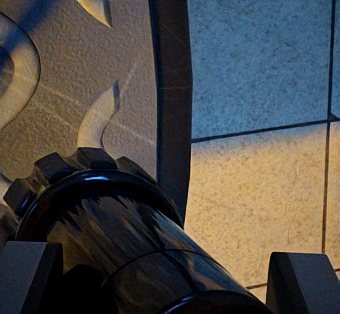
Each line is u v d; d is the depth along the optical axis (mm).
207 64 905
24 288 92
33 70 209
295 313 89
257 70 925
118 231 109
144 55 217
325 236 1036
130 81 218
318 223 1026
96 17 209
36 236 134
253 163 967
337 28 936
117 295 91
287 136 968
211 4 881
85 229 116
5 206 220
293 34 923
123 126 222
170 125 229
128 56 215
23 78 209
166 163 233
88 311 96
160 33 218
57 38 208
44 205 137
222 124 937
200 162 946
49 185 140
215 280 86
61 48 209
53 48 209
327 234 1036
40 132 216
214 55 903
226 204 976
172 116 229
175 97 227
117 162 158
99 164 144
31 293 91
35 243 105
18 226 138
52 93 213
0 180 217
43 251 103
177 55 224
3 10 202
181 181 239
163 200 142
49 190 137
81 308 99
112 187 136
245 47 911
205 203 967
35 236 135
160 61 221
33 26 205
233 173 964
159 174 232
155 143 227
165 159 232
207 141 939
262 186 982
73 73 213
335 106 972
